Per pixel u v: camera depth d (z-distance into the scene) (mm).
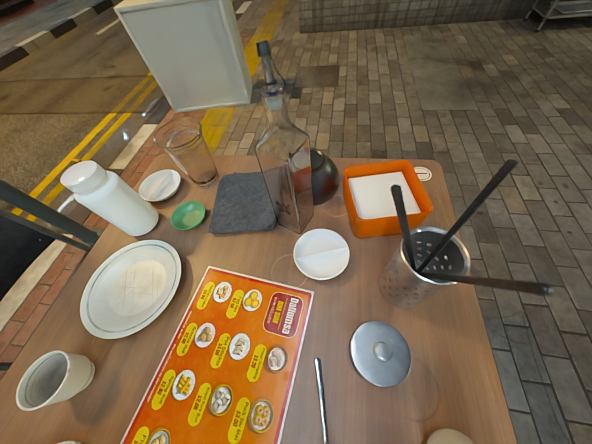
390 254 399
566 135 1513
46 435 308
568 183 1310
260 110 2052
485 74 2002
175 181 545
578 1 2295
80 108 2412
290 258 414
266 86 234
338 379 309
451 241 265
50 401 284
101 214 395
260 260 418
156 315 363
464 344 317
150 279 415
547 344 912
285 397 304
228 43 1734
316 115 1923
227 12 1639
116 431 303
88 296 394
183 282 410
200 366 333
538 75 1914
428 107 1825
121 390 328
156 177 551
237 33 1877
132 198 416
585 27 2276
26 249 664
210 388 318
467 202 1309
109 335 354
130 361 348
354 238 423
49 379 324
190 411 306
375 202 401
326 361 322
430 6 2541
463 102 1814
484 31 2448
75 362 312
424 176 486
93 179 355
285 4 3665
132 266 434
